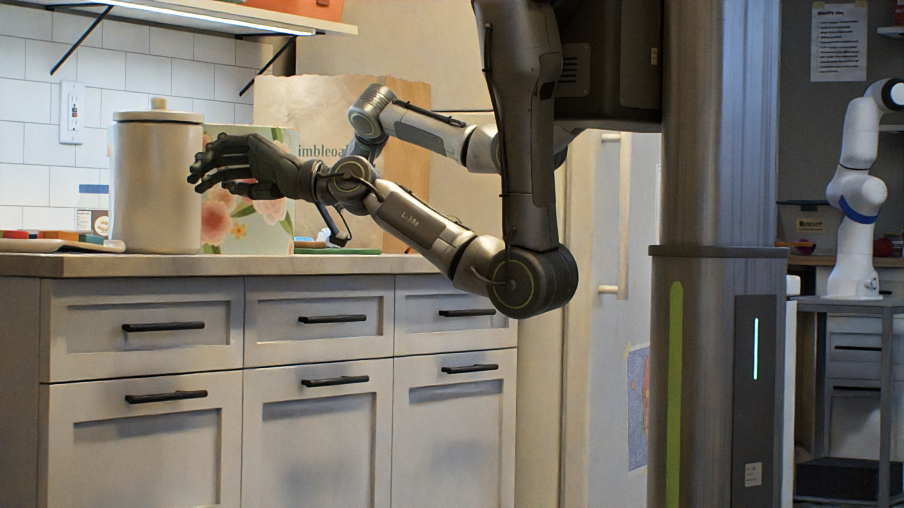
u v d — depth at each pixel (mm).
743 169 3232
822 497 7131
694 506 3163
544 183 3183
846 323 7710
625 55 3195
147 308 3438
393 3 4704
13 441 3252
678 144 3195
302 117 4429
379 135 4026
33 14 4098
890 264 7610
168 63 4467
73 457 3287
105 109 4292
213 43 4603
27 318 3240
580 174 4501
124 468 3396
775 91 3300
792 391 5938
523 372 4562
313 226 4418
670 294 3184
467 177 4622
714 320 3160
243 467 3665
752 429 3233
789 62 8352
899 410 7622
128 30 4350
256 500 3701
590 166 4493
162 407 3465
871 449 7677
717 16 3174
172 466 3505
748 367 3220
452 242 3272
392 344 4082
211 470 3599
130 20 4371
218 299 3591
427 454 4223
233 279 3627
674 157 3199
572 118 3215
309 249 3937
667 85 3208
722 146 3184
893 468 7200
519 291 3180
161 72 4448
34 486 3234
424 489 4216
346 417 3962
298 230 4431
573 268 3223
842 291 7105
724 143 3188
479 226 4609
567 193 4528
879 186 7106
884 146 8182
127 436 3401
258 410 3700
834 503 7815
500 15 3120
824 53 8286
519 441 4567
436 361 4228
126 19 4360
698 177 3176
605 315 4558
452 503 4314
